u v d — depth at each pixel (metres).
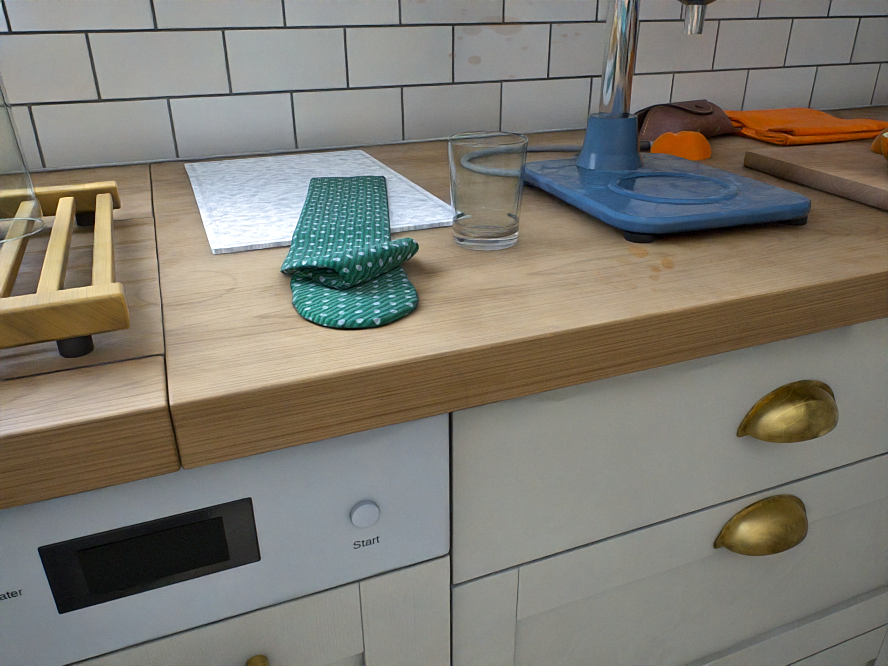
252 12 0.839
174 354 0.384
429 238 0.572
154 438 0.339
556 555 0.536
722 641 0.690
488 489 0.480
